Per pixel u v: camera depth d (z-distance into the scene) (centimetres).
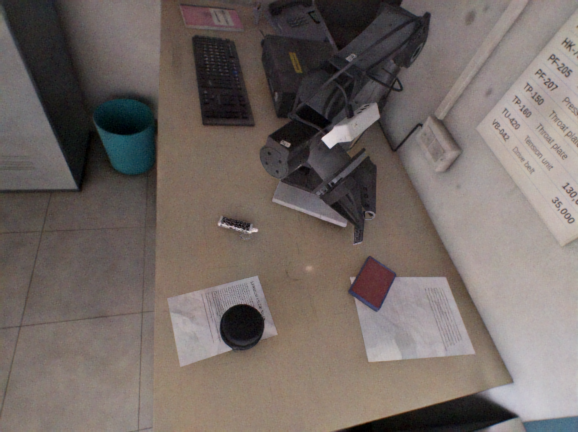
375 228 84.0
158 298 61.4
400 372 64.3
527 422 66.5
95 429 105.9
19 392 106.5
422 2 91.0
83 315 124.0
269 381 57.8
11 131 116.1
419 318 72.1
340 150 56.1
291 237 76.3
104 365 116.5
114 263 137.9
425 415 96.4
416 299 74.7
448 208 85.1
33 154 125.9
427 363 66.7
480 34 73.9
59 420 105.0
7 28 90.4
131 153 152.5
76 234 141.1
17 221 138.1
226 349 59.1
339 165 55.4
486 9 72.1
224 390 55.4
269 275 69.5
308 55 104.2
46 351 114.7
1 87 103.0
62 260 133.5
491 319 74.1
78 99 150.3
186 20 117.1
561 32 57.2
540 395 64.0
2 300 120.3
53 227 140.4
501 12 68.8
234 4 138.7
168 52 105.7
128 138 144.4
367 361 64.0
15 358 111.4
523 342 67.0
